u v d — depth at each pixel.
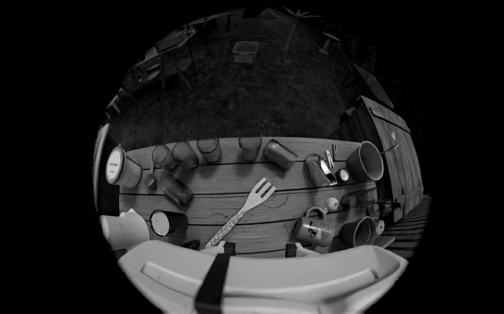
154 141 1.243
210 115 1.413
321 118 1.572
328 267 0.071
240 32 2.147
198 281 0.056
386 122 0.687
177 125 1.339
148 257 0.059
